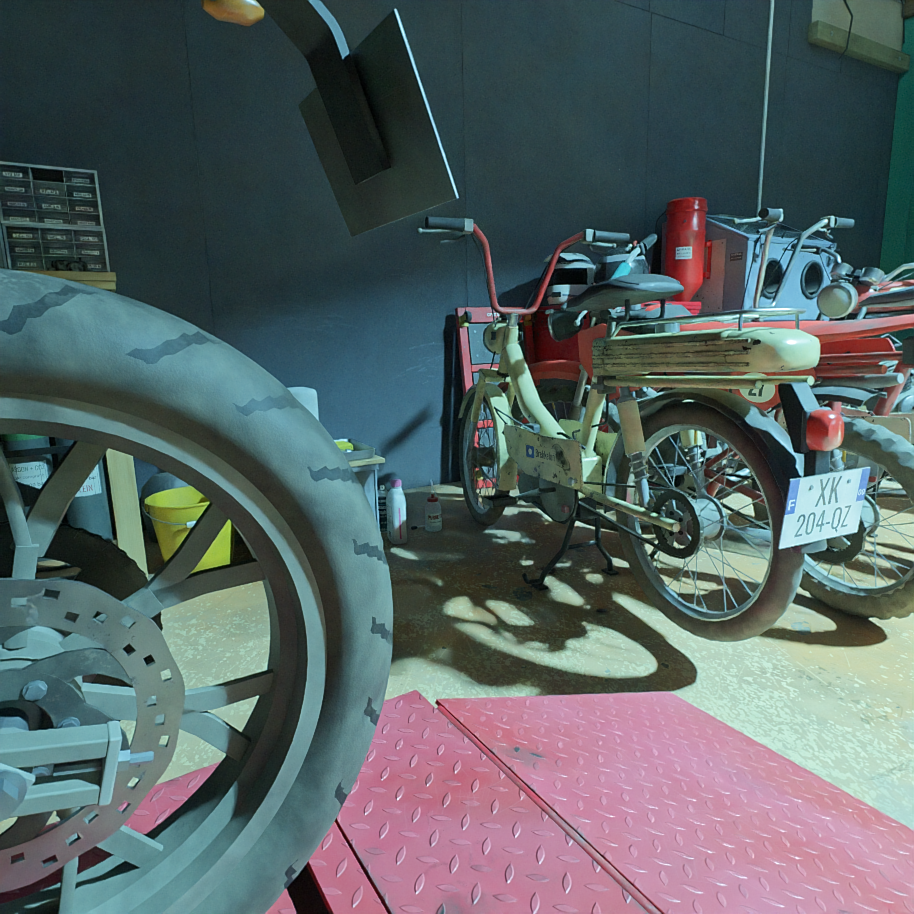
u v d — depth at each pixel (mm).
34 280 403
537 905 615
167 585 502
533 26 3069
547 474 1783
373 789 777
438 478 3198
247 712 1282
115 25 2236
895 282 2779
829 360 1603
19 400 394
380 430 2995
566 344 3046
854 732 1174
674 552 1421
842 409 2255
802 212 4329
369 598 538
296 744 536
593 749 931
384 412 2991
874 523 1501
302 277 2701
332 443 529
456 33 2877
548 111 3186
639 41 3405
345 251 2777
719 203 3908
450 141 2945
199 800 559
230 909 510
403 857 675
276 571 530
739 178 3963
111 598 425
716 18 3657
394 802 755
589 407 1732
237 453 463
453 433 3201
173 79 2350
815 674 1372
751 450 1235
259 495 485
